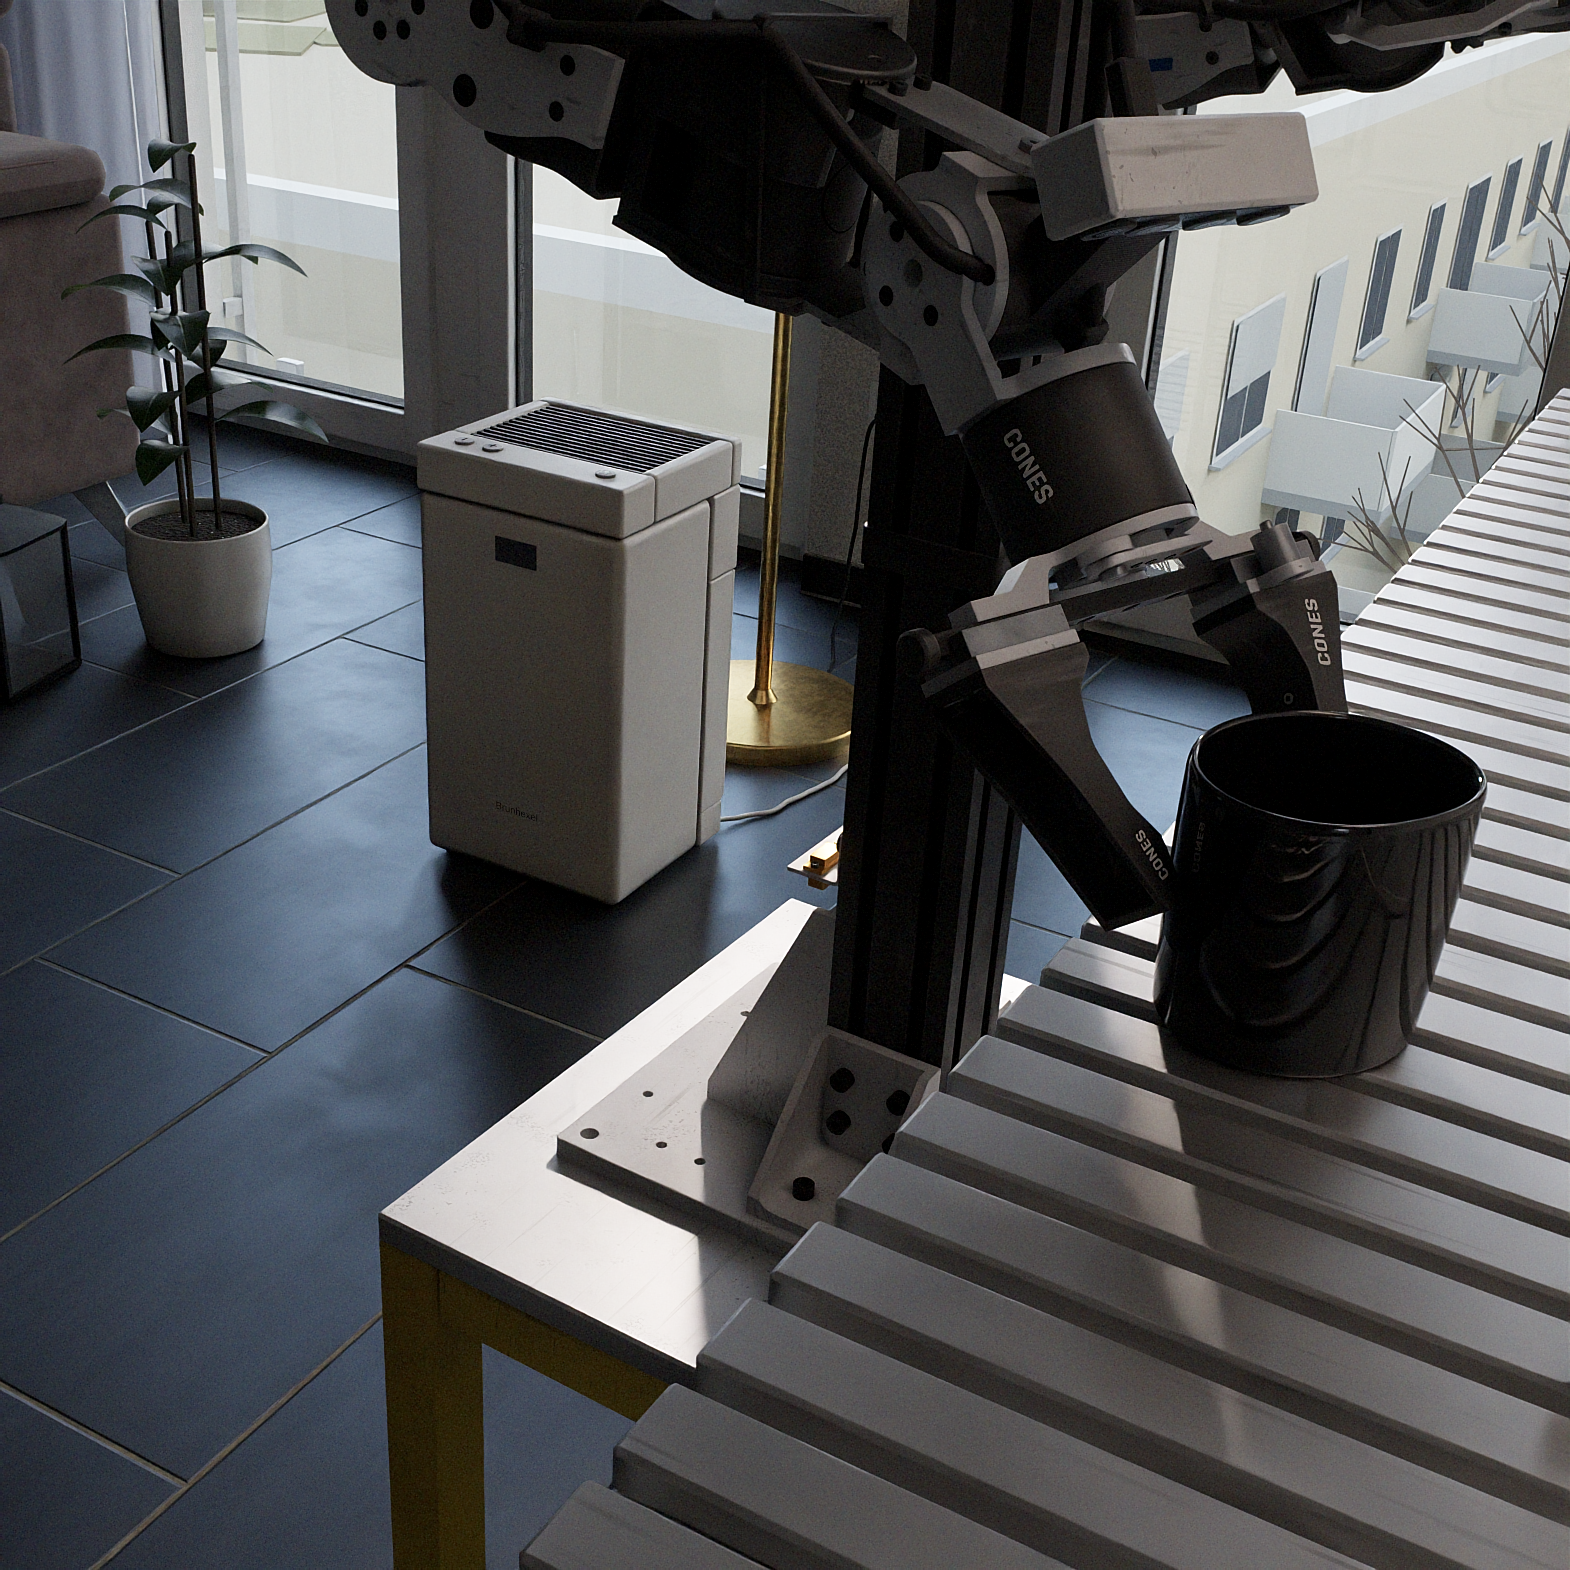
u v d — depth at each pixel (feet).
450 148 10.211
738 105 1.897
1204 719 8.613
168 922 6.582
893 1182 1.601
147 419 8.013
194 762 7.662
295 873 6.928
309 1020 6.109
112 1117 5.610
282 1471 4.470
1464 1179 1.653
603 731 6.489
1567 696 2.631
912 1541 1.267
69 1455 4.476
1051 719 1.729
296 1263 5.102
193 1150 5.497
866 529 2.625
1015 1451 1.343
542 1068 5.950
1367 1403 1.404
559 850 6.784
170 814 7.267
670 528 6.413
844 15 1.933
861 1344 1.472
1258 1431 1.373
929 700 1.755
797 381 9.642
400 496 10.696
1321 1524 1.317
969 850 2.747
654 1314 2.760
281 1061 5.904
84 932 6.494
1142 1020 1.879
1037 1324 1.458
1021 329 1.867
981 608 1.756
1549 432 3.845
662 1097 3.171
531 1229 2.909
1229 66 2.836
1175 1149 1.664
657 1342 2.710
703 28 1.822
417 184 10.317
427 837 7.223
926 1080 2.869
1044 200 1.670
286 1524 4.335
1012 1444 1.349
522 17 1.920
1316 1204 1.609
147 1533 4.290
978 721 1.784
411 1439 3.086
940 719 1.758
